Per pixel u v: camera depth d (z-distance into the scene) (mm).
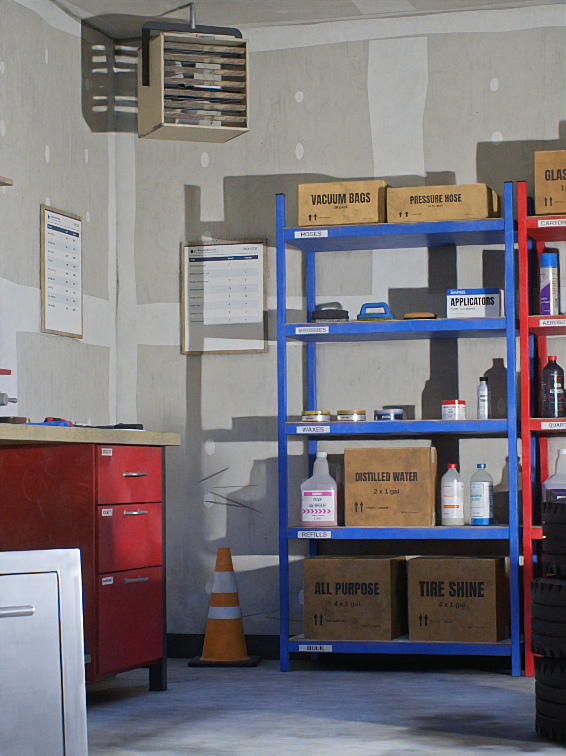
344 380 7861
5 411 7068
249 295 7979
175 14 7797
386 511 7360
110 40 8168
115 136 8196
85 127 7878
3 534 6270
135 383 8118
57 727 2986
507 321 7214
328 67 7944
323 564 7406
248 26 8016
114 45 8213
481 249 7725
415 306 7791
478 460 7688
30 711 2952
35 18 7419
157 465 6733
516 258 7683
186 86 7642
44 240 7415
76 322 7699
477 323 7250
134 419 8112
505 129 7720
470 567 7256
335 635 7381
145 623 6583
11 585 2949
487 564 7234
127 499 6449
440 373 7748
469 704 6288
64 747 2993
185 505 8030
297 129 7969
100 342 7977
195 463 8026
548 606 5402
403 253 7815
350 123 7905
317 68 7957
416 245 7718
